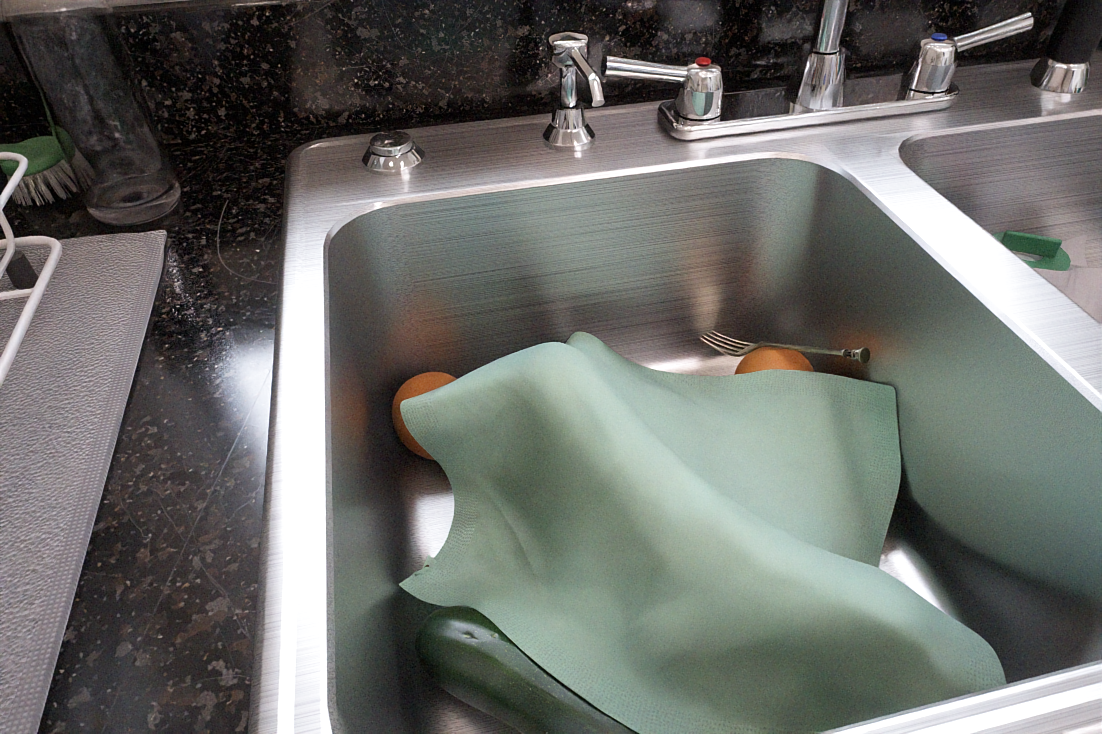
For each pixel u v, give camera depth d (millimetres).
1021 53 735
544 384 444
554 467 464
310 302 449
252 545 325
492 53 626
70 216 533
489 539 527
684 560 420
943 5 689
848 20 678
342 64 605
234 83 596
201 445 369
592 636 458
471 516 539
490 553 523
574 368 447
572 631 462
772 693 425
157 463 360
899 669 396
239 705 274
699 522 417
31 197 549
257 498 344
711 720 427
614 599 455
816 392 579
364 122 639
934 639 395
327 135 624
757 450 547
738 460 537
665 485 424
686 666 430
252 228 517
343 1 576
